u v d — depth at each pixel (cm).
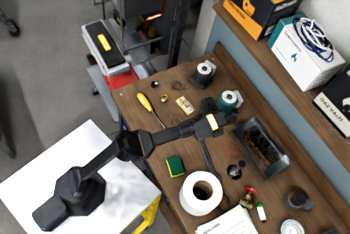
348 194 116.4
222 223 114.9
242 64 143.8
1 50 250.8
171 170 122.6
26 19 270.3
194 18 295.6
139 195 121.4
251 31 102.5
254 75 138.9
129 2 136.5
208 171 126.8
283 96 127.1
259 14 95.8
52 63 250.4
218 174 126.7
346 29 89.9
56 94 236.6
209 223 114.4
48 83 240.6
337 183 119.3
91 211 115.4
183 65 152.8
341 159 84.7
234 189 124.3
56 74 245.6
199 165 127.6
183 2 135.0
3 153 209.0
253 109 144.7
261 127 138.0
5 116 222.6
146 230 195.6
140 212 118.2
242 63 143.4
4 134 215.8
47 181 119.8
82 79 246.2
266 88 135.0
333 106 85.9
